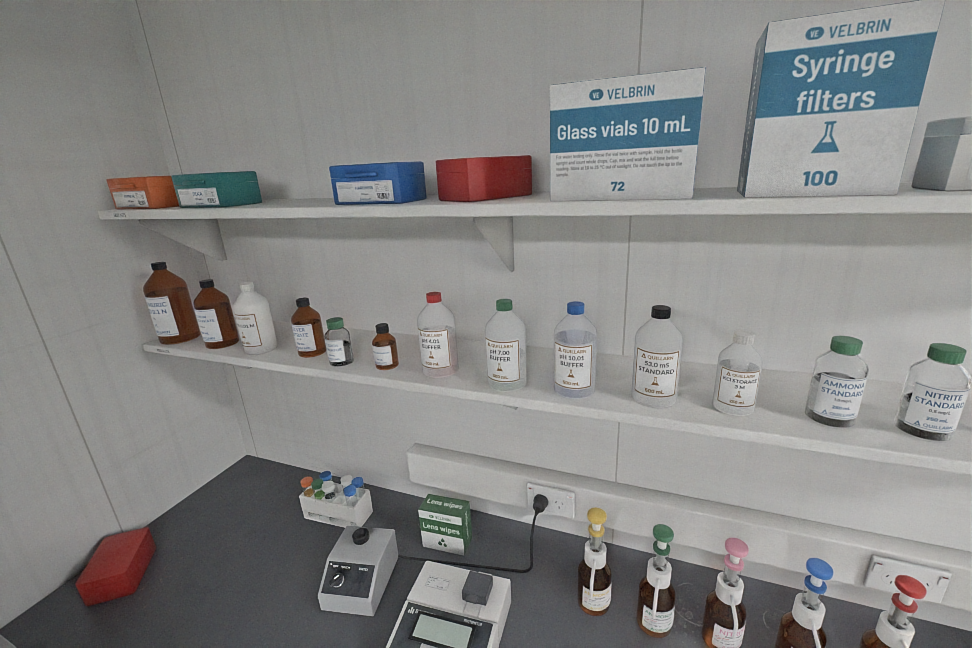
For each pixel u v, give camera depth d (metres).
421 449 1.228
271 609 1.006
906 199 0.521
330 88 0.997
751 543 0.942
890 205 0.528
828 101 0.527
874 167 0.530
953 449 0.612
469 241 0.999
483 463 1.157
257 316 1.035
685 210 0.608
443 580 0.972
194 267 1.346
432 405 1.196
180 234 1.160
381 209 0.777
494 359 0.810
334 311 1.209
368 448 1.341
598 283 0.926
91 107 1.079
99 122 1.096
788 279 0.801
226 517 1.285
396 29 0.902
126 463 1.212
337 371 0.950
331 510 1.218
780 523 0.924
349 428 1.342
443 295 1.070
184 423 1.355
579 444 1.072
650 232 0.857
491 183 0.766
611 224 0.878
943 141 0.550
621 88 0.599
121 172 1.148
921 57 0.485
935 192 0.542
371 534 1.075
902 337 0.768
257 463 1.519
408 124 0.959
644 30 0.755
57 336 1.052
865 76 0.508
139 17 1.118
